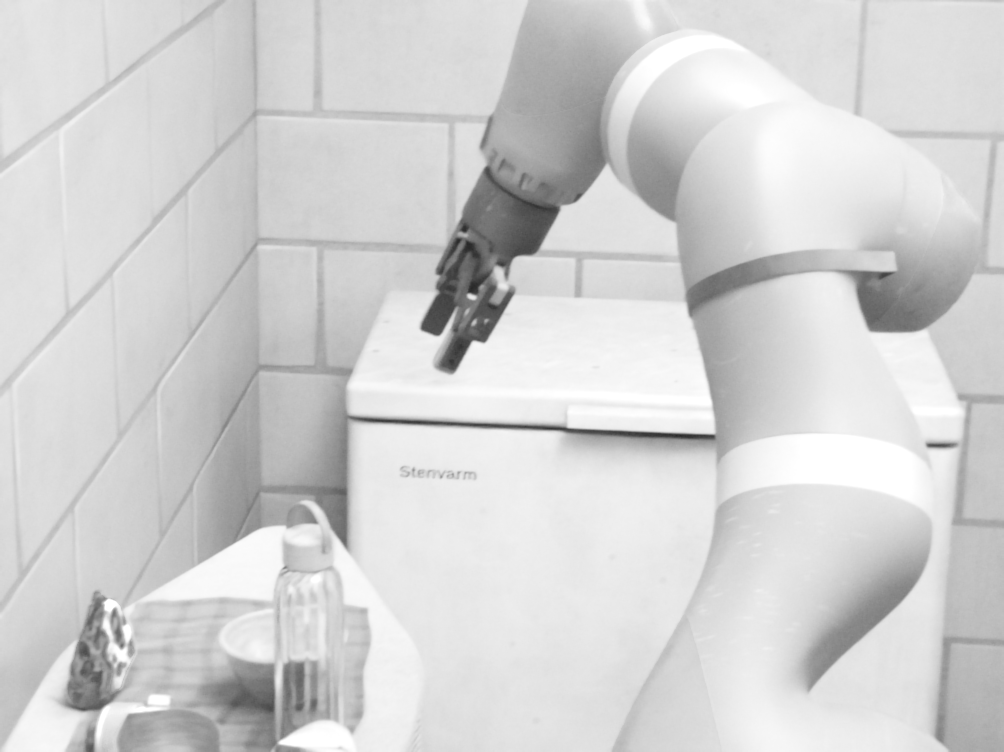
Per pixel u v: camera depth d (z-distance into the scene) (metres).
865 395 1.360
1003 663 3.925
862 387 1.362
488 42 3.656
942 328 3.750
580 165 1.808
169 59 3.021
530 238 1.848
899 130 3.654
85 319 2.612
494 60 3.665
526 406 3.215
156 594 2.406
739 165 1.401
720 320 1.396
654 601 3.297
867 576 1.327
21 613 2.388
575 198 1.849
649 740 1.292
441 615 3.328
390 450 3.254
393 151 3.722
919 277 1.445
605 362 3.346
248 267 3.707
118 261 2.772
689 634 1.324
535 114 1.788
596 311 3.612
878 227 1.416
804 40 3.622
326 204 3.758
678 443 3.220
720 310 1.396
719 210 1.400
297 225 3.773
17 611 2.372
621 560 3.281
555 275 3.769
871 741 1.270
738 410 1.384
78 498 2.620
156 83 2.946
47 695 2.169
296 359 3.845
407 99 3.694
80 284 2.576
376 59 3.677
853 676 3.311
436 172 3.728
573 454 3.236
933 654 3.297
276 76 3.699
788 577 1.314
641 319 3.573
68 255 2.517
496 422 3.229
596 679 3.342
